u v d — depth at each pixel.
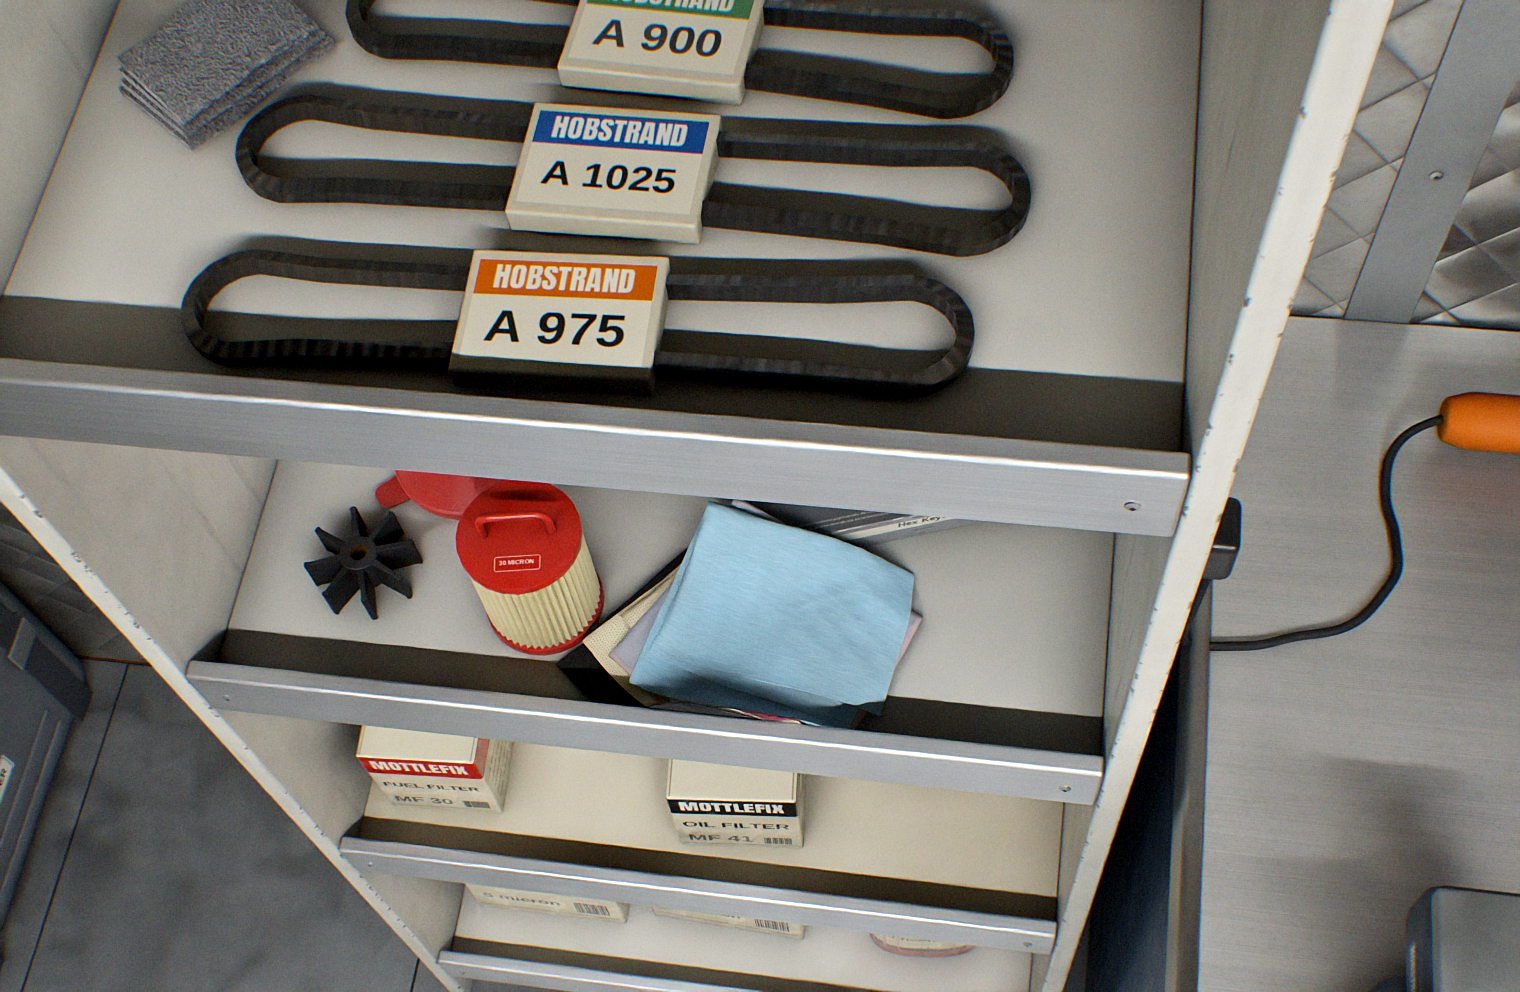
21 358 0.900
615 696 1.179
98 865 2.070
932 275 0.871
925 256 0.876
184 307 0.889
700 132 0.904
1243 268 0.659
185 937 2.021
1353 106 0.553
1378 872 1.043
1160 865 1.253
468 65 0.960
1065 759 1.092
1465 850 1.044
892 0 0.953
